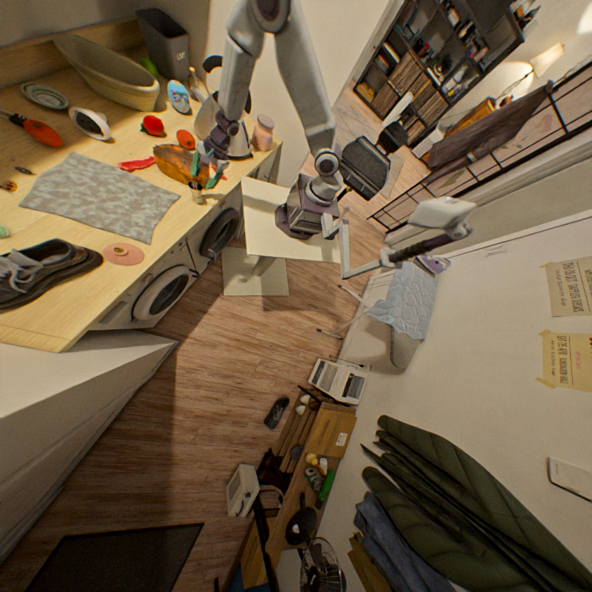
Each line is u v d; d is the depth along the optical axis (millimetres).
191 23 667
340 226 604
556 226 1063
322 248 922
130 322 884
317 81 369
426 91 2797
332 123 438
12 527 697
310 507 1110
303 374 1734
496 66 2402
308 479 1079
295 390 1671
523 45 2379
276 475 1421
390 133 2493
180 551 1149
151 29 618
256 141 844
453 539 653
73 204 545
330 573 849
